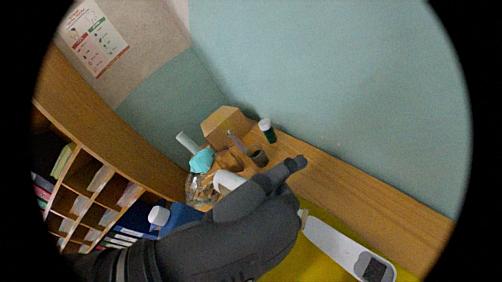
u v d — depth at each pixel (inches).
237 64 12.28
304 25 4.03
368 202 4.85
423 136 2.35
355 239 3.99
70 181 7.97
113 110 16.94
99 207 14.41
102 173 11.39
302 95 7.93
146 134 23.59
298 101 8.80
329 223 5.39
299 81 7.19
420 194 3.06
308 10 3.33
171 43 19.08
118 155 13.46
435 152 2.02
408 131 2.90
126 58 15.24
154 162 21.74
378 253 2.86
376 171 5.67
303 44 4.90
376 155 5.15
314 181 8.01
